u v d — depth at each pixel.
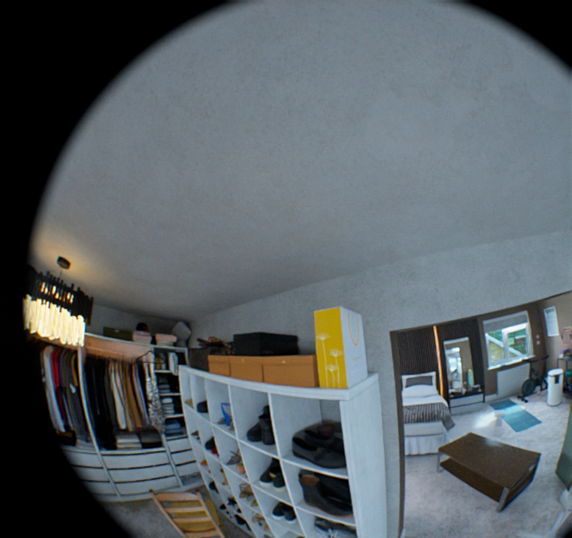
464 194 0.496
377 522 0.487
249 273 0.958
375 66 0.144
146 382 1.080
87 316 0.317
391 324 0.963
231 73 0.105
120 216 0.271
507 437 1.639
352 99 0.223
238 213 0.510
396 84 0.182
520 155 0.272
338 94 0.210
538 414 1.702
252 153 0.317
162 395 1.313
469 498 0.855
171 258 0.635
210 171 0.323
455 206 0.562
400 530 0.591
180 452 1.086
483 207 0.547
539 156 0.238
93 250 0.282
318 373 0.678
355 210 0.590
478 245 0.838
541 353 2.894
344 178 0.450
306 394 0.620
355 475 0.471
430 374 4.077
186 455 1.132
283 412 0.726
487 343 3.829
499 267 0.769
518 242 0.730
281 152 0.337
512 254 0.741
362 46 0.099
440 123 0.262
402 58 0.118
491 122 0.213
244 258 0.796
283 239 0.706
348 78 0.174
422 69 0.135
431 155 0.363
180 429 1.263
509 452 0.991
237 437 0.739
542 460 0.728
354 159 0.387
